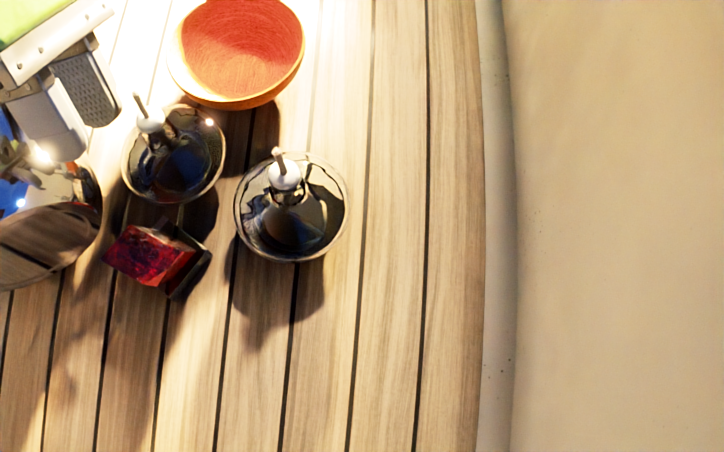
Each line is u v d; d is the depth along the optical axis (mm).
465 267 395
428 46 431
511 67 417
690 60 167
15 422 409
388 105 423
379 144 418
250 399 394
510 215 404
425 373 385
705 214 164
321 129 425
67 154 281
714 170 158
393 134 418
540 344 336
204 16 409
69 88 290
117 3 471
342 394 388
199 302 410
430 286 395
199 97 381
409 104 421
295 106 431
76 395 407
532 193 367
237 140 430
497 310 393
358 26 439
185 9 461
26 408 410
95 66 274
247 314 405
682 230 180
